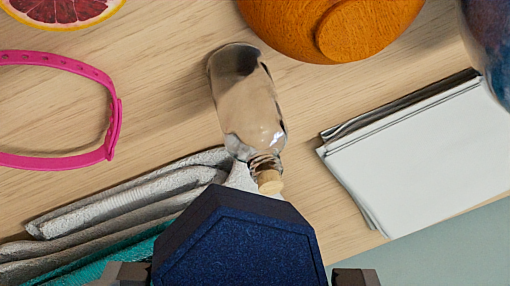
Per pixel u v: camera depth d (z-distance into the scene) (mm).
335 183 663
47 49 456
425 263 785
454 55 556
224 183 562
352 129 590
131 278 248
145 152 562
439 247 787
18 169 542
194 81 511
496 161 667
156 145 558
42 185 564
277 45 451
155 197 575
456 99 572
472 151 643
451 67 567
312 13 418
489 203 790
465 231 785
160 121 537
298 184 649
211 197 256
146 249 541
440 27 526
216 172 572
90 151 545
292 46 444
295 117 571
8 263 586
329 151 591
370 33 432
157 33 467
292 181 643
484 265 764
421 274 781
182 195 565
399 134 595
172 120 539
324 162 605
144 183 579
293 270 240
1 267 586
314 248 241
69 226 583
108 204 576
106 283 243
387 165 628
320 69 532
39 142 524
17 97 483
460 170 665
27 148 526
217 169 574
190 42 480
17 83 473
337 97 563
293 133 587
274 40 447
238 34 484
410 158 628
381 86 565
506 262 758
